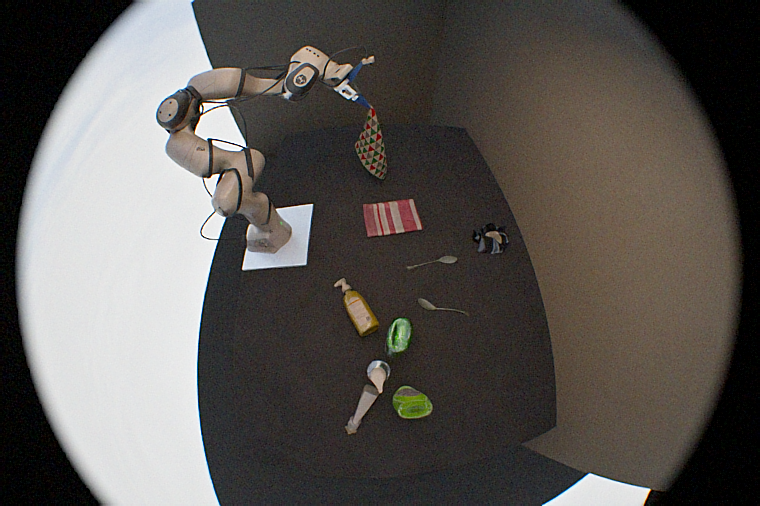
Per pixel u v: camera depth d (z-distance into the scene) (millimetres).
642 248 263
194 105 308
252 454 489
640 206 249
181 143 336
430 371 643
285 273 784
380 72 1557
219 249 1855
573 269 583
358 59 1397
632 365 259
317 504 926
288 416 571
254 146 2220
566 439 437
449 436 544
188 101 269
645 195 220
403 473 490
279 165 1057
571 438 413
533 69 471
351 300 677
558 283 672
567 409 500
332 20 940
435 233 854
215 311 1587
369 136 704
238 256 1816
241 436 517
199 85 269
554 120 508
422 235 850
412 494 994
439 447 529
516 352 653
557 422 530
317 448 527
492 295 745
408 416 394
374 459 516
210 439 1078
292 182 989
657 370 154
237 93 367
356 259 807
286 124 2032
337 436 551
